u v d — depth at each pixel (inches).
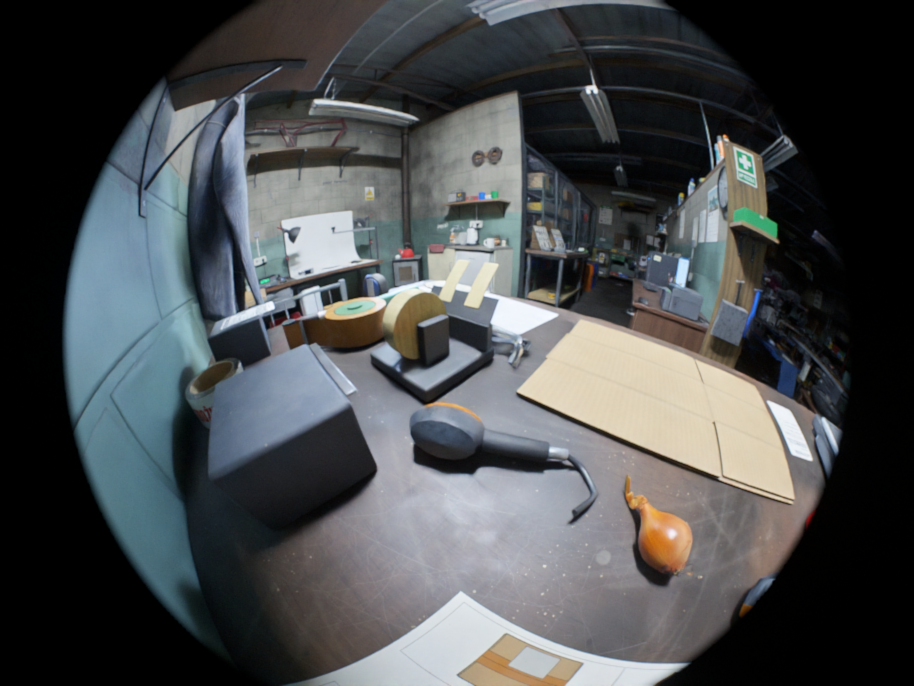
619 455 6.11
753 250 15.42
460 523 4.79
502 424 8.10
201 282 11.19
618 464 5.79
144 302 3.21
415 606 2.64
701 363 9.95
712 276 34.29
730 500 2.44
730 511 2.10
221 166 7.55
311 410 4.58
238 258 15.30
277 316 94.14
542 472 6.10
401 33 28.05
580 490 5.29
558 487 5.53
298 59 3.51
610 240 222.05
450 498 5.50
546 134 139.71
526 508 5.07
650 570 2.26
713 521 2.31
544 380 9.94
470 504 5.32
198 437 5.34
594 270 172.45
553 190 122.28
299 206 83.72
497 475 6.16
